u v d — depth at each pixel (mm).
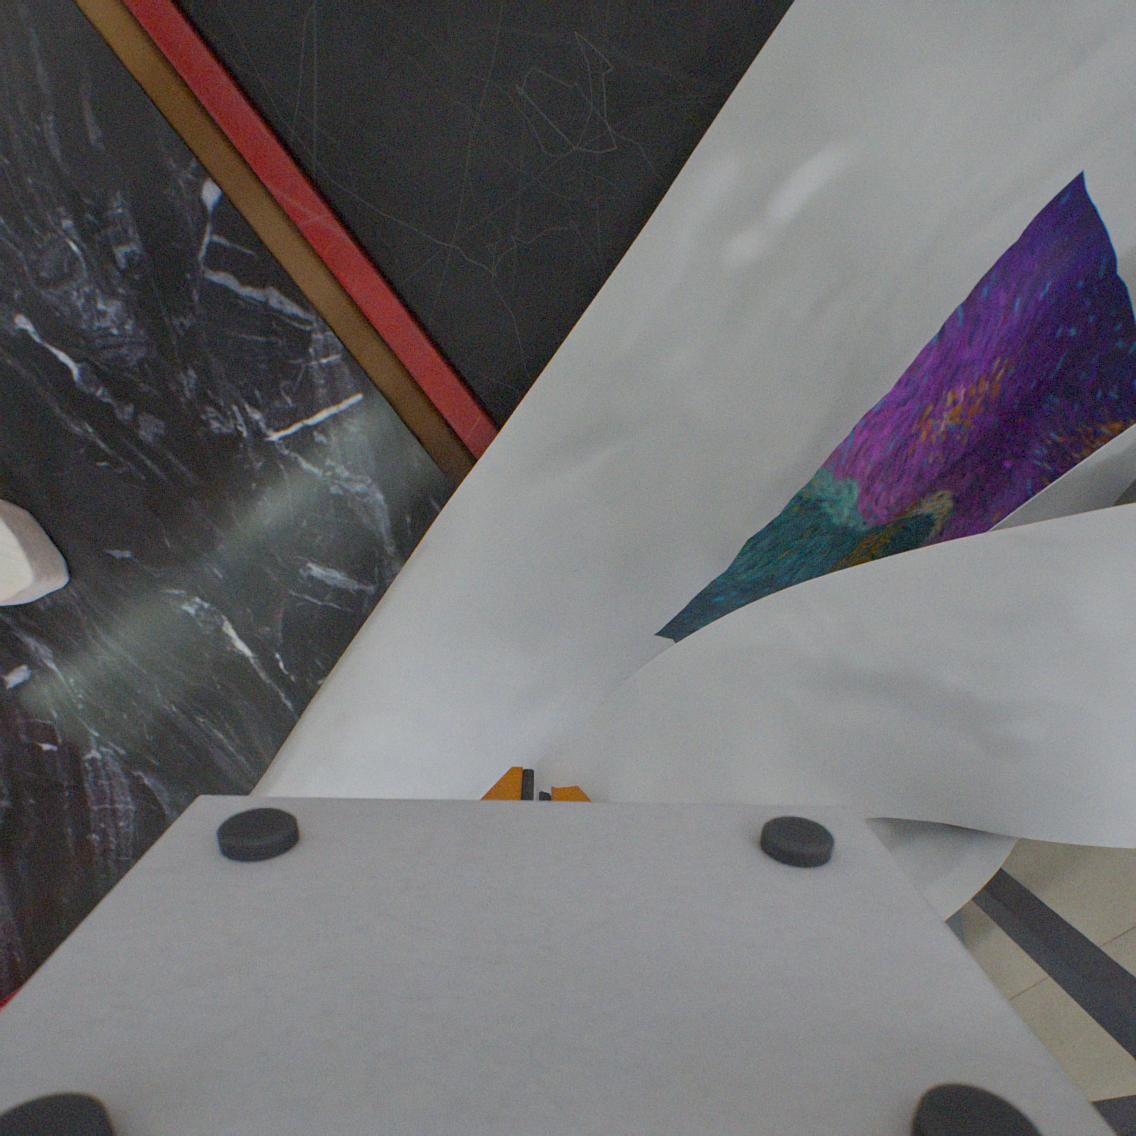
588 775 119
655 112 168
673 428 161
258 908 51
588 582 179
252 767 280
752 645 148
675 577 184
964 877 169
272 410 244
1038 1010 1300
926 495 207
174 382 243
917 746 151
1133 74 138
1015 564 137
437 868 57
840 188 145
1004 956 1274
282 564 258
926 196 149
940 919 54
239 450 248
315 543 256
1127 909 1239
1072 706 132
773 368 159
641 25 164
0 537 243
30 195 230
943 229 153
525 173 173
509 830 62
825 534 195
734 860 60
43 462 252
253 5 166
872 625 146
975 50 136
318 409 243
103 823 289
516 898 54
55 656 271
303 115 172
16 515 249
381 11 165
